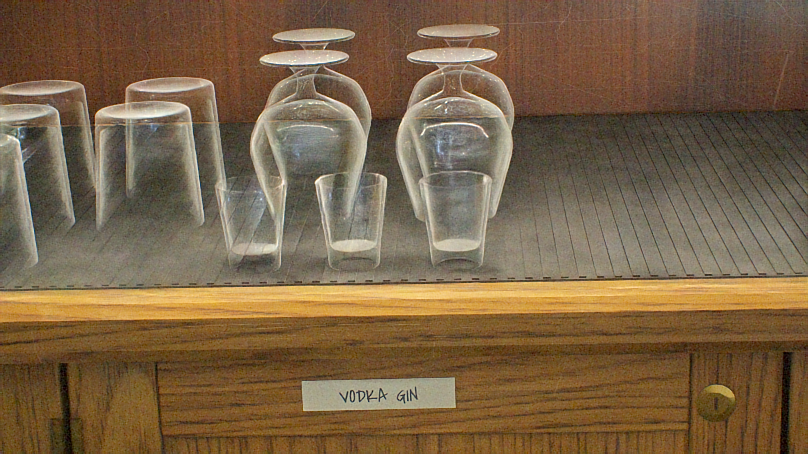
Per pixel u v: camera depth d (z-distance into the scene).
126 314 1.141
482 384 1.173
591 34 1.665
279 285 1.161
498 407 1.177
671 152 1.508
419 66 1.679
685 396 1.169
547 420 1.178
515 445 1.191
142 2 1.673
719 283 1.138
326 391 1.177
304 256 1.220
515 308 1.129
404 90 1.686
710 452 1.179
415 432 1.184
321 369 1.174
